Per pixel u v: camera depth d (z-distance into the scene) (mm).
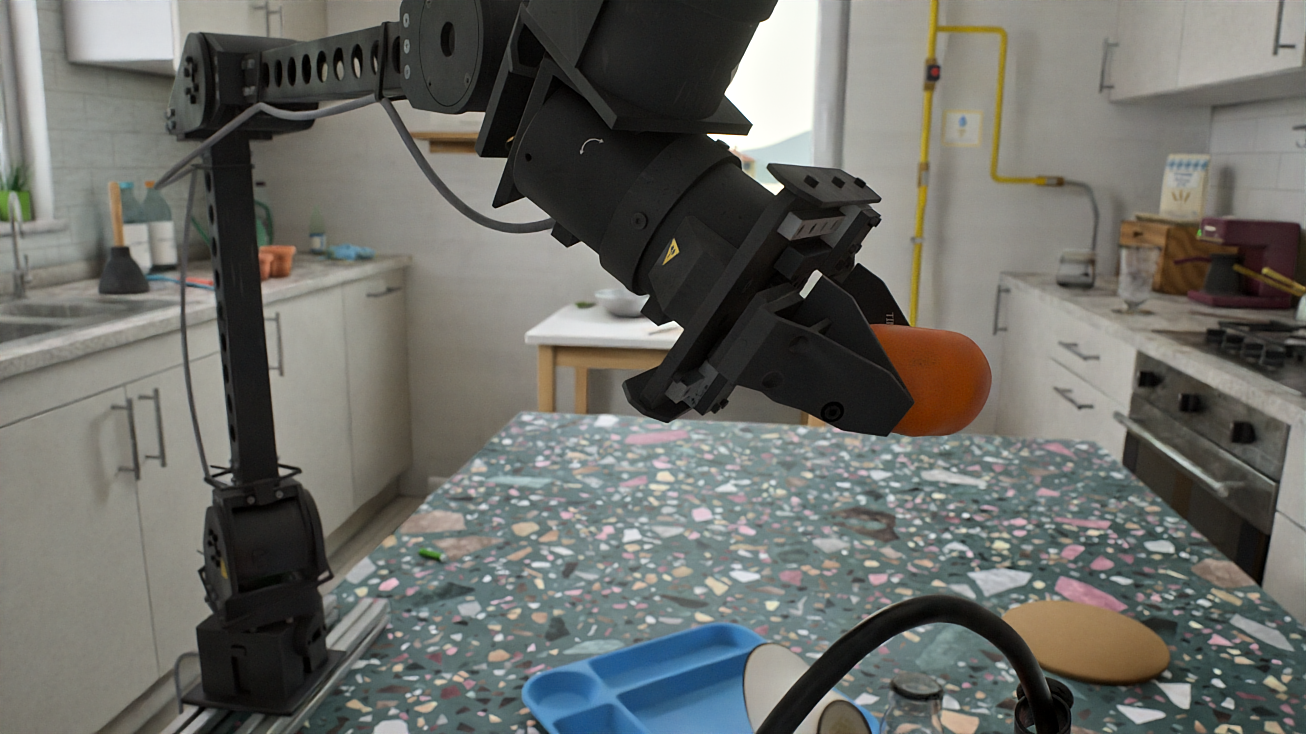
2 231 2153
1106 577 1190
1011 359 2933
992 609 1101
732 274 277
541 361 2626
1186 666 971
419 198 3183
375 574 1168
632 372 3224
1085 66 2839
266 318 2313
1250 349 1591
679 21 283
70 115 2370
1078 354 2190
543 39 319
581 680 908
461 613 1072
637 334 2603
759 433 1824
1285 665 971
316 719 858
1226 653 998
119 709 1812
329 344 2687
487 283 3219
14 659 1535
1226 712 885
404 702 890
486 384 3298
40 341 1610
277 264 2534
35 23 2234
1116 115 2858
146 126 2679
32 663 1577
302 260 2993
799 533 1327
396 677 933
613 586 1149
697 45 290
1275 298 2271
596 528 1333
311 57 534
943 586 1162
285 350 2433
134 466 1785
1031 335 2726
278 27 2780
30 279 2095
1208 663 977
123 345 1793
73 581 1675
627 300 2810
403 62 406
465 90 365
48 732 1617
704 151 319
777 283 316
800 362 277
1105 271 2963
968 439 1805
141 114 2654
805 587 1155
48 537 1610
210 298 2144
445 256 3216
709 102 311
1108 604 1115
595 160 320
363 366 2929
